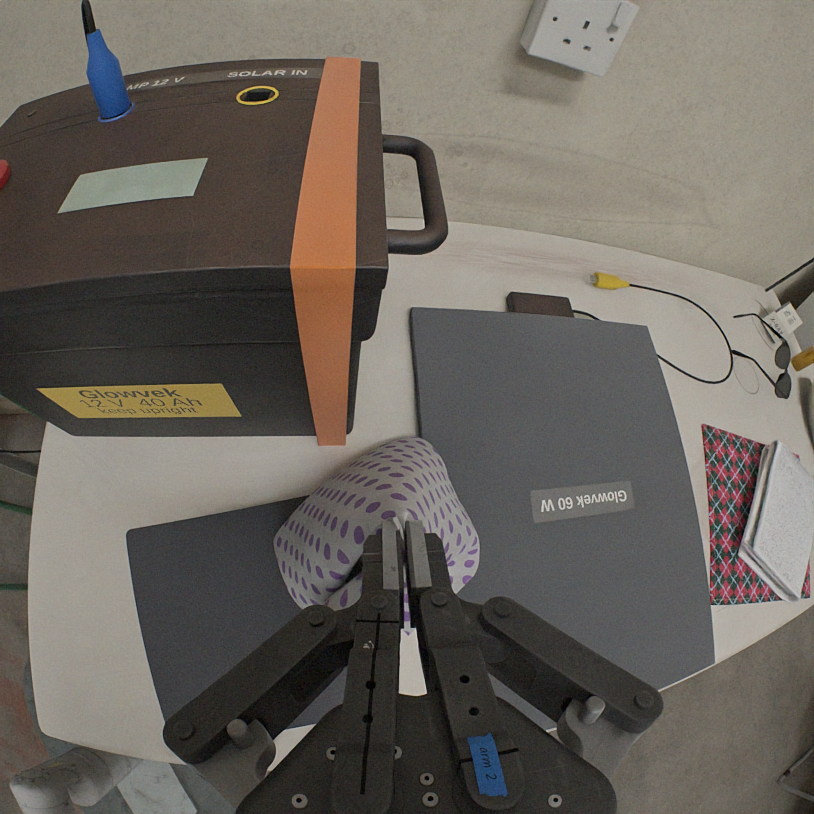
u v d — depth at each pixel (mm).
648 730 908
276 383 247
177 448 330
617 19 227
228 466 334
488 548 332
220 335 178
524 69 316
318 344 194
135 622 267
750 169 401
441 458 350
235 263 138
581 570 337
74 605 257
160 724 237
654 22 245
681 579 349
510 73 321
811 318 593
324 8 246
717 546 387
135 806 423
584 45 261
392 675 84
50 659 231
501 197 488
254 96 191
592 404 404
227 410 279
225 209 148
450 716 74
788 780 823
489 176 454
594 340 436
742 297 585
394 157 420
